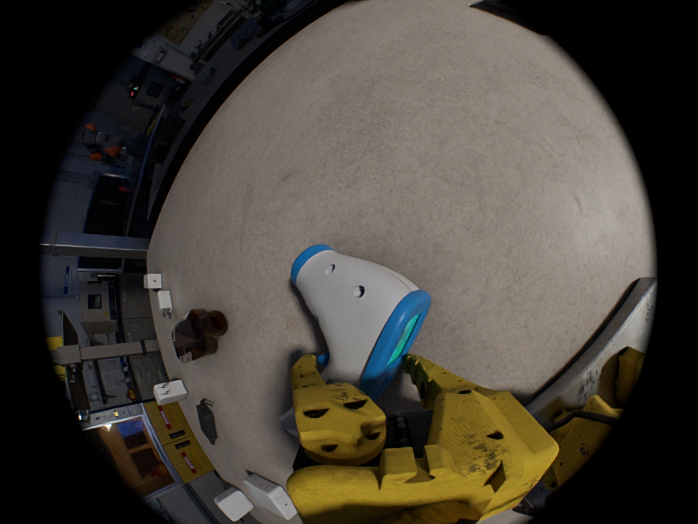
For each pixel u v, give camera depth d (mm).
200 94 405
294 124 178
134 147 1037
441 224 119
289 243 172
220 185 236
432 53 111
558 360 78
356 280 96
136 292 1683
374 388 95
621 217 53
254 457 214
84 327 1000
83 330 1101
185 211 297
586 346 68
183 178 326
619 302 55
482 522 72
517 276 97
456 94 108
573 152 69
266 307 184
